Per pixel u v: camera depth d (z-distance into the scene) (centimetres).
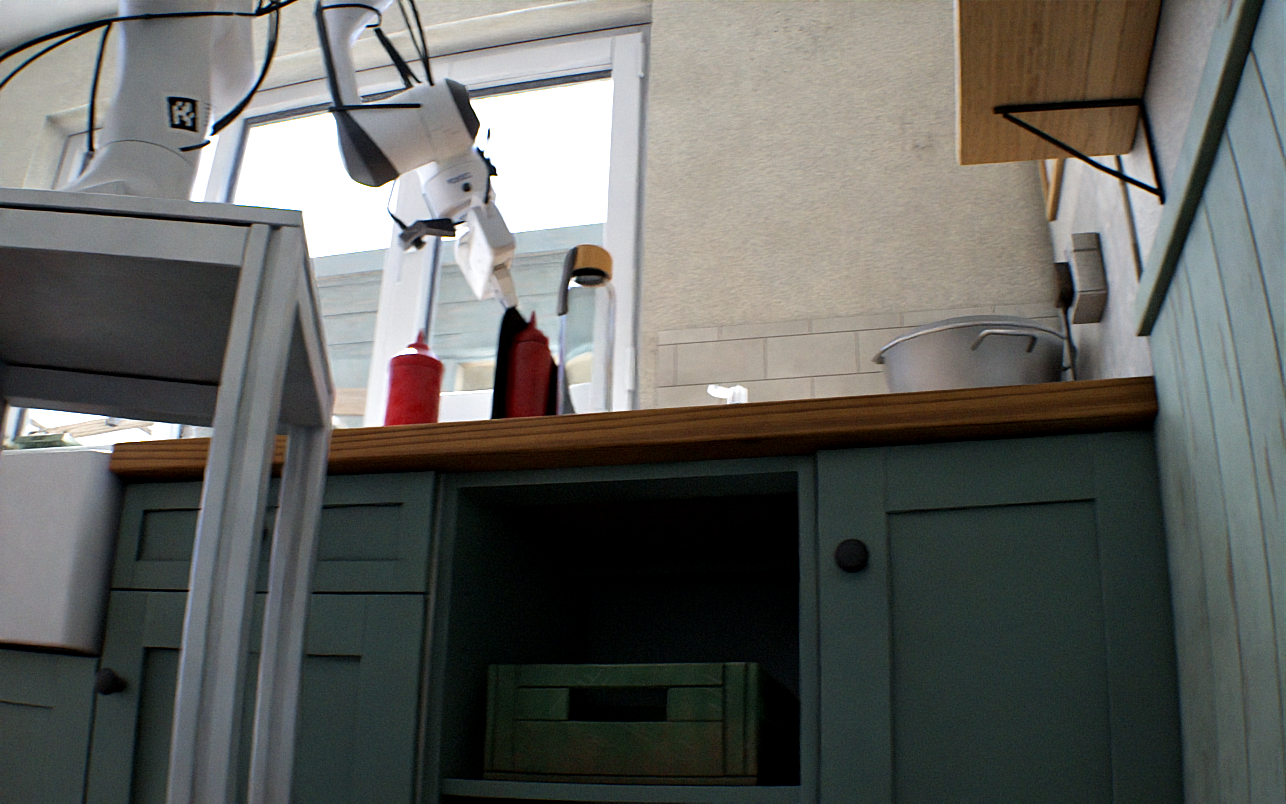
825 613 109.9
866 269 184.8
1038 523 108.6
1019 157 112.4
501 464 125.0
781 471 118.7
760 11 210.7
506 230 135.5
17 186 249.6
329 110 133.2
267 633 105.2
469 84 234.9
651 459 121.9
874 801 101.8
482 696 129.4
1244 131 69.3
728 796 108.4
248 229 82.7
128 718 124.4
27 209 80.0
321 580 124.9
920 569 109.9
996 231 181.6
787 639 163.5
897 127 193.6
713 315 188.6
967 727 103.0
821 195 192.1
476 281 149.5
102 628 130.7
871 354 178.2
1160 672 99.2
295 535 109.9
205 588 72.3
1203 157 78.0
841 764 103.9
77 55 262.8
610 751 114.5
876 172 191.2
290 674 104.2
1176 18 85.1
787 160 196.4
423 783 115.2
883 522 111.9
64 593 129.0
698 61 209.5
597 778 113.8
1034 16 91.9
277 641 105.1
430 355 153.9
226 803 67.7
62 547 131.5
